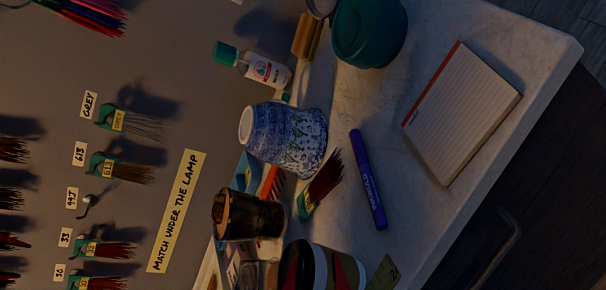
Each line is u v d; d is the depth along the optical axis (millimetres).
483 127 314
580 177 455
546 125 356
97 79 598
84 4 493
